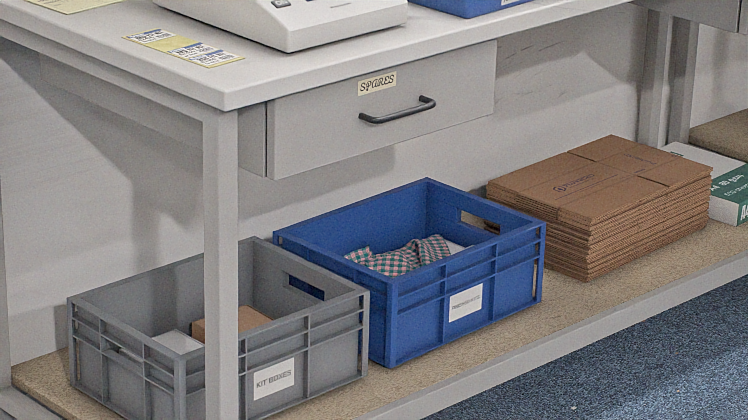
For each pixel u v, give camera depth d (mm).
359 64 2597
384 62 2630
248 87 2467
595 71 4118
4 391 3157
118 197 3289
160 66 2534
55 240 3221
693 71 4279
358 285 3136
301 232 3368
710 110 4471
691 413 3540
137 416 3015
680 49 4256
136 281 3138
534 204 3608
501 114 3941
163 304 3196
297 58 2574
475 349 3304
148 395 2968
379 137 2711
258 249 3294
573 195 3627
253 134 2598
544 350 3338
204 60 2551
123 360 2999
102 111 3207
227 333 2634
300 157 2612
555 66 4017
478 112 2846
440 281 3235
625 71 4194
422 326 3254
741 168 4011
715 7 3311
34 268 3207
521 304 3446
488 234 3506
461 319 3328
